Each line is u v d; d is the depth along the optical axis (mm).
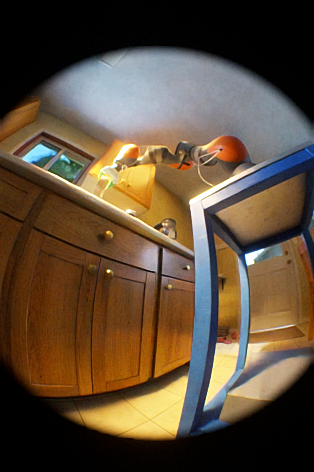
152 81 608
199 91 668
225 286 1810
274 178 158
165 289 648
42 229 310
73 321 309
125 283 506
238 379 142
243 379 134
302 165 100
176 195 2393
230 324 1474
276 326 940
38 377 119
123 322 439
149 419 151
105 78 505
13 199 232
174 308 666
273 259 1353
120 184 1001
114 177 708
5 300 165
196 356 163
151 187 1310
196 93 702
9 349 105
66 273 349
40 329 216
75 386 181
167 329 583
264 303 1236
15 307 178
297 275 967
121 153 675
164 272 679
